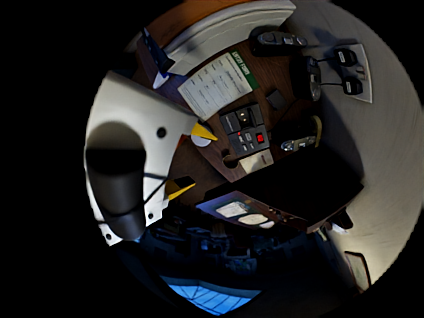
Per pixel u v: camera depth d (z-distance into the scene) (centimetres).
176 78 16.6
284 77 23.5
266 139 31.2
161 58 5.4
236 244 149.6
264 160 40.2
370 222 16.1
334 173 31.5
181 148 104.0
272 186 41.8
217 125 29.2
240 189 48.4
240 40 13.6
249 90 24.7
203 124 27.8
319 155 41.1
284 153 40.9
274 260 309.4
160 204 5.2
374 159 15.2
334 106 24.6
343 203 22.0
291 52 15.8
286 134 28.5
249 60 19.0
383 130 9.5
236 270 273.0
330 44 8.4
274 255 332.1
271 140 36.2
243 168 41.5
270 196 38.6
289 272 208.7
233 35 10.1
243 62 19.1
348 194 23.2
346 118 21.9
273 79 23.6
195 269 269.7
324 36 7.3
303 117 31.1
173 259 212.8
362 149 19.7
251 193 43.8
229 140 33.1
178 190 9.3
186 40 5.2
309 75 16.1
